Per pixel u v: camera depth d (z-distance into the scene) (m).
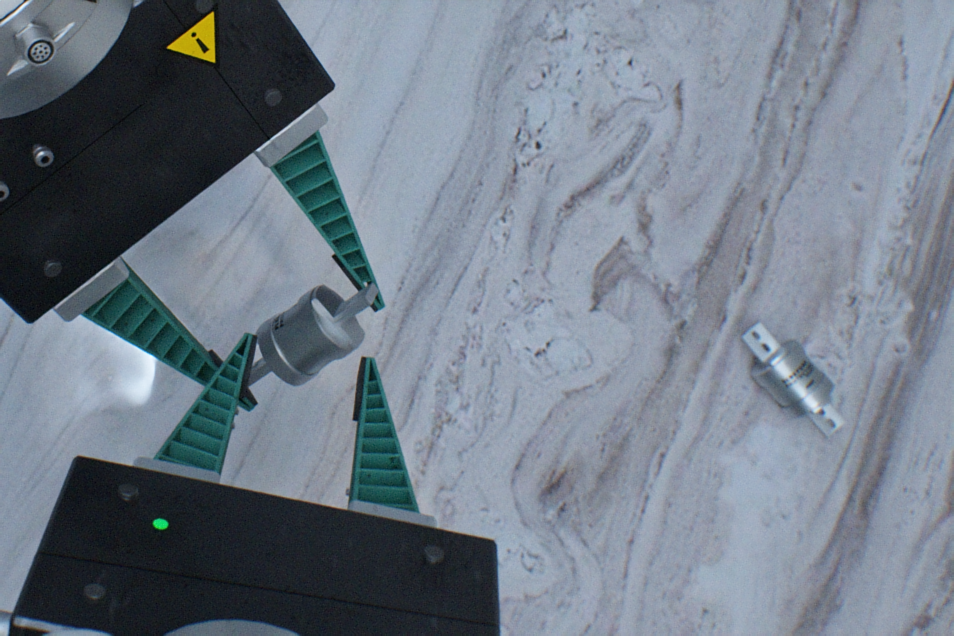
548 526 0.832
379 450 0.557
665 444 0.837
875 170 0.852
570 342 0.841
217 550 0.468
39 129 0.508
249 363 0.593
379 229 0.844
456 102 0.851
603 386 0.839
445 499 0.832
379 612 0.453
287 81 0.538
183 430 0.542
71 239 0.536
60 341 0.835
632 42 0.856
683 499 0.834
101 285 0.562
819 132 0.854
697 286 0.845
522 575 0.829
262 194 0.845
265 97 0.537
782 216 0.849
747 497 0.835
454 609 0.459
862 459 0.838
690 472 0.836
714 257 0.846
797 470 0.837
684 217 0.848
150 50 0.509
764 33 0.858
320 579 0.463
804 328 0.844
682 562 0.831
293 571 0.464
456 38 0.855
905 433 0.840
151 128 0.525
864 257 0.848
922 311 0.846
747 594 0.830
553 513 0.832
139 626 0.433
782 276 0.846
